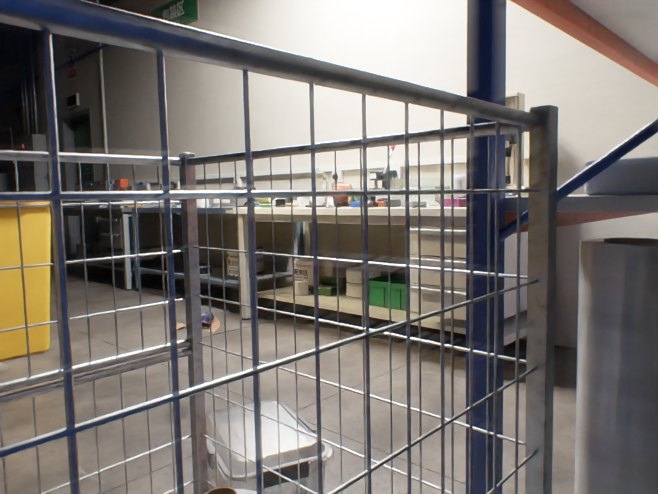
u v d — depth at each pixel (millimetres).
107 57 6489
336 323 822
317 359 334
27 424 2068
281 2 4314
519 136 538
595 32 1093
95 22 219
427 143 3474
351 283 3539
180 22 5328
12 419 2119
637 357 893
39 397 2352
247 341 3205
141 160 998
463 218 2531
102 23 221
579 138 2828
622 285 895
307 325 3575
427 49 3419
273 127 4499
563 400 2200
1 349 2883
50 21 208
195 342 1098
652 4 1003
